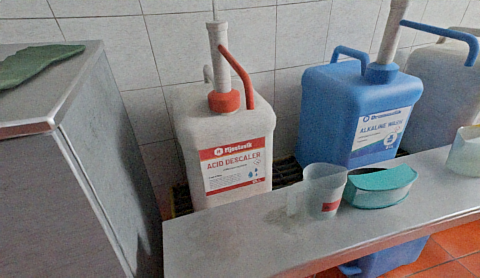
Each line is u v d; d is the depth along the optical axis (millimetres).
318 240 546
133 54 747
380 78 683
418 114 999
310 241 545
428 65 924
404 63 1092
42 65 462
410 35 1028
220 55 526
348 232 561
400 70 1105
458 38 520
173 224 598
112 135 578
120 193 540
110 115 601
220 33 504
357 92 674
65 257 428
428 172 715
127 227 542
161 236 972
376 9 924
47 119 307
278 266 502
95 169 427
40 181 351
